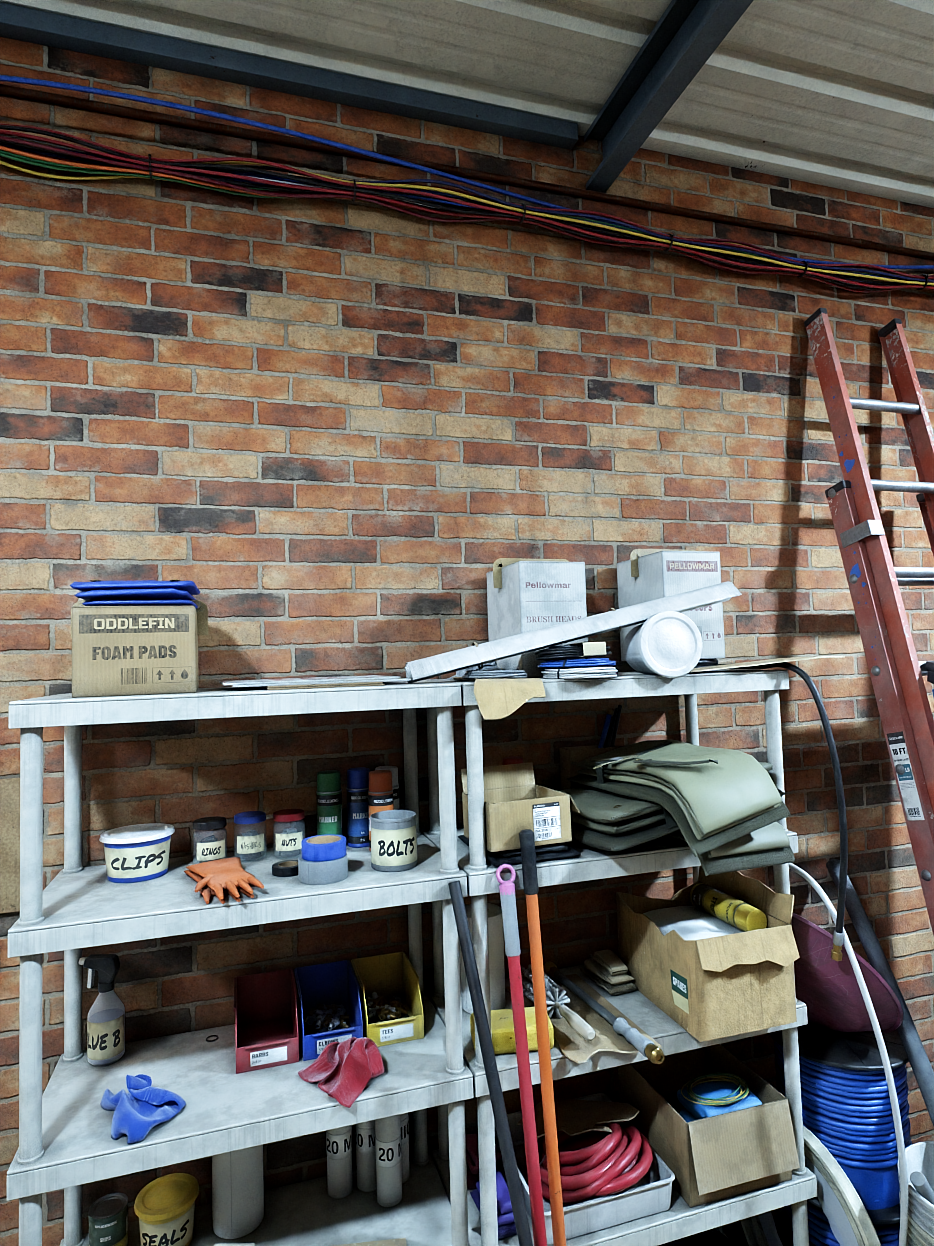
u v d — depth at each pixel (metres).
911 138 2.446
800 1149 1.885
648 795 1.745
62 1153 1.403
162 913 1.461
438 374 2.184
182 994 1.871
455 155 2.246
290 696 1.561
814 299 2.632
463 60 2.070
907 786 2.187
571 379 2.317
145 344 1.942
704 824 1.638
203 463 1.968
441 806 1.669
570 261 2.343
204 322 1.991
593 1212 1.711
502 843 1.689
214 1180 1.749
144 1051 1.768
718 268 2.494
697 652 1.824
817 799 2.499
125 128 1.962
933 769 2.144
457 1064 1.632
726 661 2.424
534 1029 1.710
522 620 1.916
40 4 1.862
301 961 1.963
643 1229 1.727
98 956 1.751
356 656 2.058
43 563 1.837
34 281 1.872
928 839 2.123
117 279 1.932
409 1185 1.888
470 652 1.775
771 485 2.524
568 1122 1.933
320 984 1.942
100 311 1.914
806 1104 2.043
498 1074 1.517
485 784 1.887
